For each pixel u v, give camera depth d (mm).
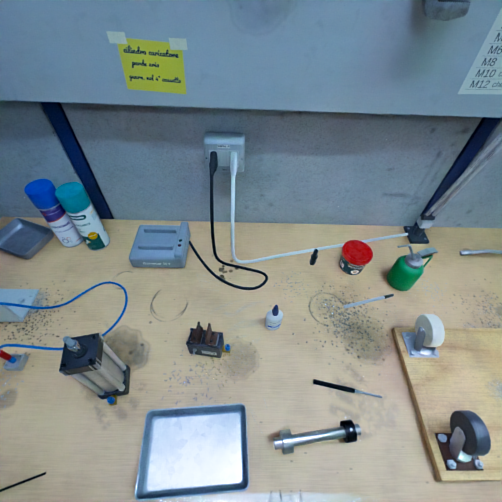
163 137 743
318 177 837
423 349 681
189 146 762
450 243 943
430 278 854
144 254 811
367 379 671
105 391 614
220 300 786
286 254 882
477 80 596
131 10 510
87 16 517
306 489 545
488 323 768
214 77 592
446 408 618
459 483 557
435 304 800
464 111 645
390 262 886
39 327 723
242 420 607
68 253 867
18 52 559
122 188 867
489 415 612
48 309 753
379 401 643
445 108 640
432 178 840
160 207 925
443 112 647
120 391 615
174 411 601
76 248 879
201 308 769
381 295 812
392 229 973
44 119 707
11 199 899
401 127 723
